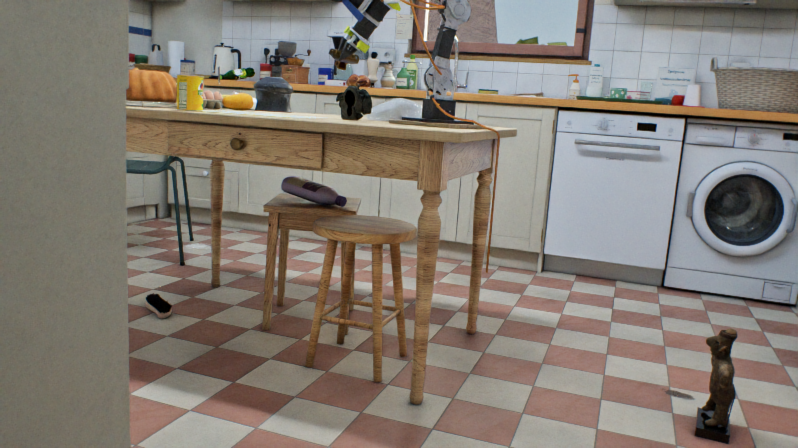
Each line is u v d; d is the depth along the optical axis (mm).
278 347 2150
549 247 3352
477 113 3368
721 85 3102
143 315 2366
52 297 743
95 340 815
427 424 1692
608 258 3258
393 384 1923
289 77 3843
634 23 3585
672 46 3536
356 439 1592
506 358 2184
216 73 4162
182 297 2605
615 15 3613
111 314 836
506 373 2057
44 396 748
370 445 1568
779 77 2915
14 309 696
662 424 1770
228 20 4460
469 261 3553
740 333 2600
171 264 3091
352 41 1826
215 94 2394
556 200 3305
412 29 4092
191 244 3526
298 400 1779
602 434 1694
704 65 3495
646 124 3100
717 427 1713
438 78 1878
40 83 693
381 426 1665
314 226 1942
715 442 1683
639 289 3192
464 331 2425
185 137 1903
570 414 1799
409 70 3977
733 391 1713
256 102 2468
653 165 3121
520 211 3373
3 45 646
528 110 3277
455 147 1780
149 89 2020
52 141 717
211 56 4558
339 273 3131
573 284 3208
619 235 3223
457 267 3403
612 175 3193
